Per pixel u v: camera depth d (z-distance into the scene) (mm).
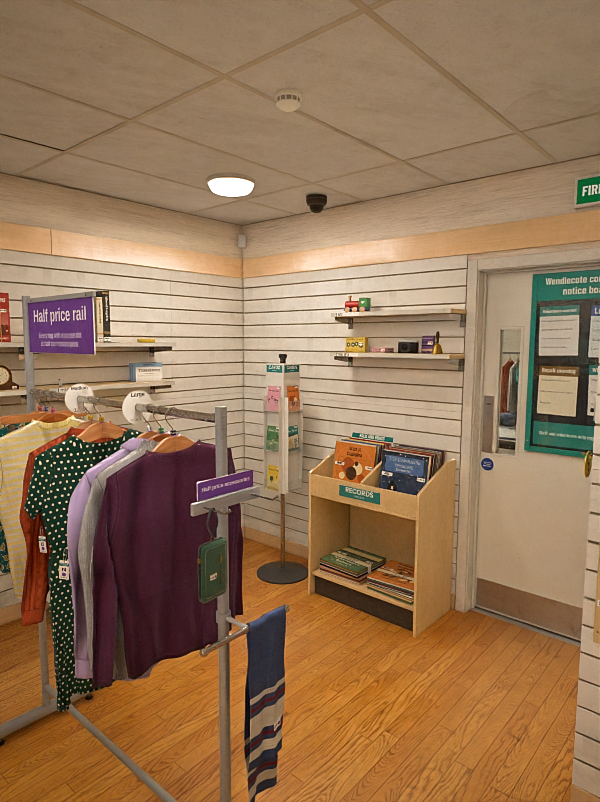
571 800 1951
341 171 2998
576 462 2996
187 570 1692
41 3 1521
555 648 2995
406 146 2614
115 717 2432
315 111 2221
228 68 1871
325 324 3913
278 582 3773
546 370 3048
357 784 2069
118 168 2984
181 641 1700
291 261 4061
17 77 1943
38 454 1802
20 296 3160
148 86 2008
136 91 2049
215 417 1467
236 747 2255
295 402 3771
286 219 4100
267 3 1510
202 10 1543
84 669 1600
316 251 3898
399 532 3618
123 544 1512
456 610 3414
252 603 3495
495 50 1749
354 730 2356
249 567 4051
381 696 2583
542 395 3073
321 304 3922
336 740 2297
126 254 3633
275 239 4190
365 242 3621
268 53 1769
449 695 2592
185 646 1711
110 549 1499
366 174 3049
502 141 2547
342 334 3820
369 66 1854
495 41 1697
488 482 3335
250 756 1501
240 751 2233
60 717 2430
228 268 4305
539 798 2009
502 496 3285
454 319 3266
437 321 3352
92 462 1882
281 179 3153
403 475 3247
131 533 1535
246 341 4466
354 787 2055
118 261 3593
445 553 3310
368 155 2740
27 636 3094
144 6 1525
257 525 4555
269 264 4211
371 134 2464
